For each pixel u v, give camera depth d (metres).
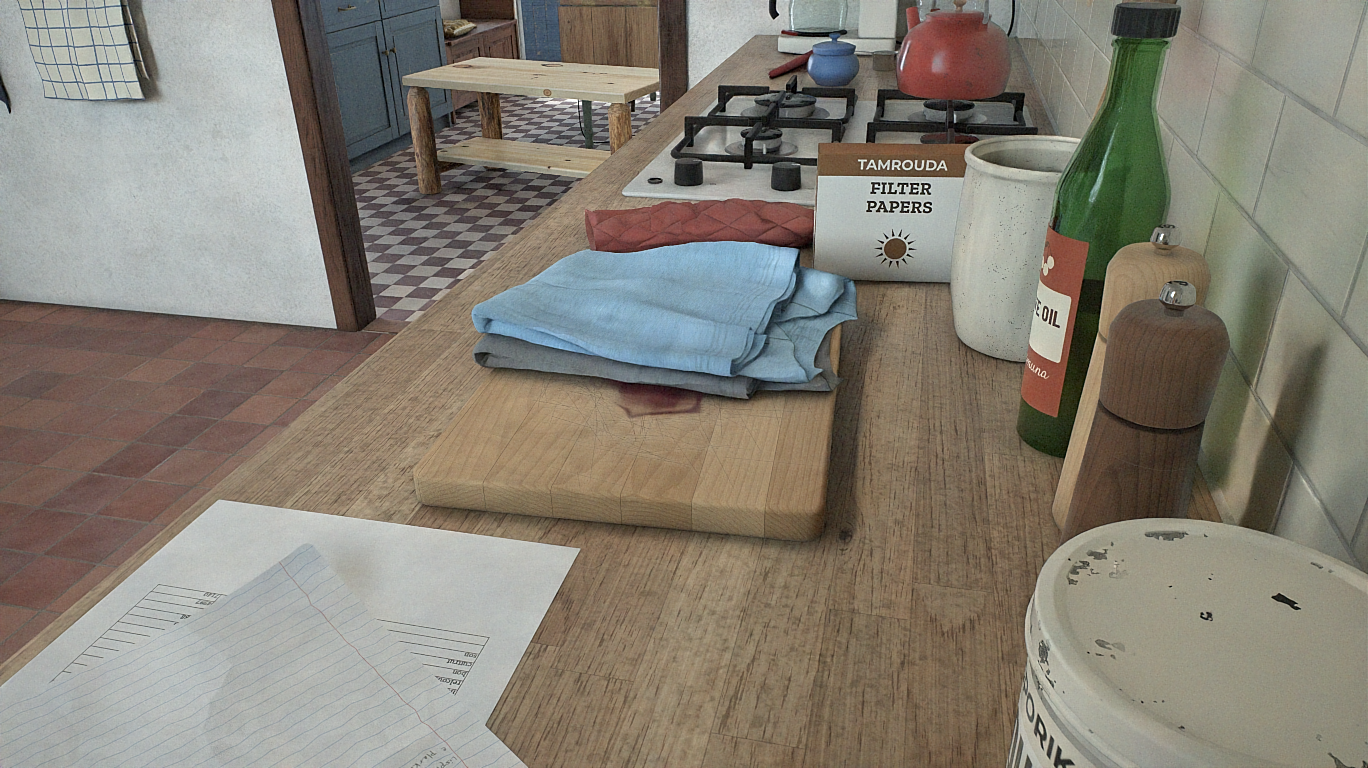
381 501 0.598
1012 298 0.718
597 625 0.494
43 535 2.131
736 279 0.800
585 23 4.719
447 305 0.876
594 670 0.465
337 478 0.622
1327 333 0.456
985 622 0.490
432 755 0.419
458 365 0.766
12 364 2.914
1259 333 0.543
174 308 3.222
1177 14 0.514
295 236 2.977
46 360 2.934
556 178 4.644
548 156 4.369
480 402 0.663
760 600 0.508
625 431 0.624
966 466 0.620
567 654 0.476
